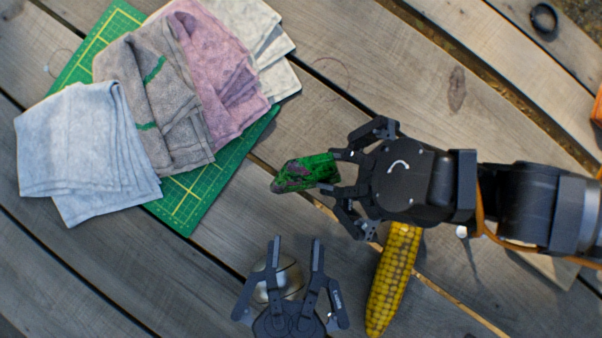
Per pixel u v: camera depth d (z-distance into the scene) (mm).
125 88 597
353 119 662
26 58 664
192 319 651
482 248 656
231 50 606
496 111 663
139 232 655
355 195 497
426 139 661
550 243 301
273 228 656
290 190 592
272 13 646
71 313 650
